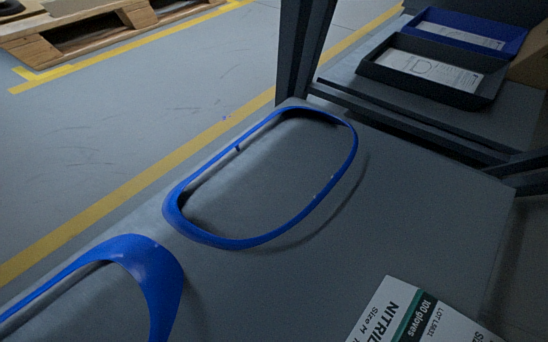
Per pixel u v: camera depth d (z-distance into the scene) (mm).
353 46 908
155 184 522
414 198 337
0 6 684
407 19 691
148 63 799
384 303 236
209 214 313
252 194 333
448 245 298
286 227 250
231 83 747
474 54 504
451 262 286
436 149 607
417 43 546
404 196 338
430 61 545
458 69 529
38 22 681
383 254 289
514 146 403
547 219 340
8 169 533
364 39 944
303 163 368
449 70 525
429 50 546
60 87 710
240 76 771
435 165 373
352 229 307
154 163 555
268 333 239
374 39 613
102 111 654
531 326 259
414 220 317
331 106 695
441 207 329
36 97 680
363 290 265
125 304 250
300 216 256
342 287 266
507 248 355
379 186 347
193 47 869
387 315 219
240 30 958
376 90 484
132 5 820
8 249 432
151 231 297
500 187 352
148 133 611
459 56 523
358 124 449
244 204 323
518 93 492
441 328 194
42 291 230
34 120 626
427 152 412
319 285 266
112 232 295
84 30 921
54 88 707
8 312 220
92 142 587
